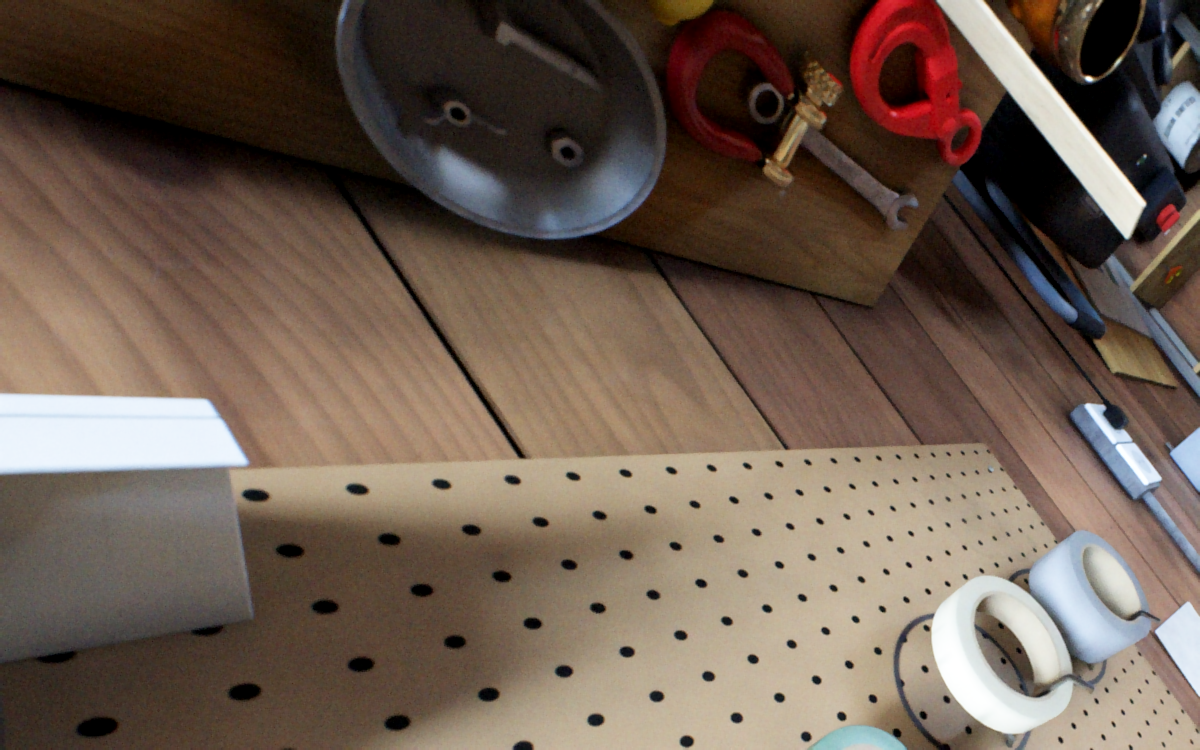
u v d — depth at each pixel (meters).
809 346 0.555
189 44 0.262
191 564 0.163
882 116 0.472
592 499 0.292
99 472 0.133
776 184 0.455
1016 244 0.834
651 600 0.284
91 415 0.124
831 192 0.525
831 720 0.316
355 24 0.263
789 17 0.394
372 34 0.289
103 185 0.248
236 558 0.169
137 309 0.234
